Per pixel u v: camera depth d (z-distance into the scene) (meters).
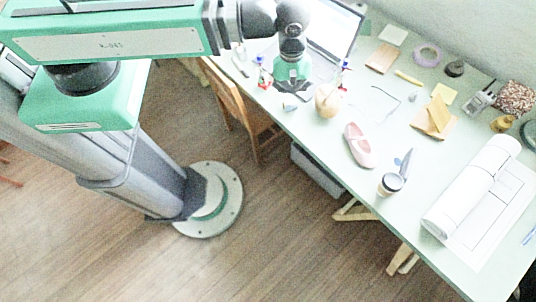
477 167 0.865
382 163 0.959
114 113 0.597
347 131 0.973
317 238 1.580
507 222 0.850
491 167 0.856
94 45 0.522
